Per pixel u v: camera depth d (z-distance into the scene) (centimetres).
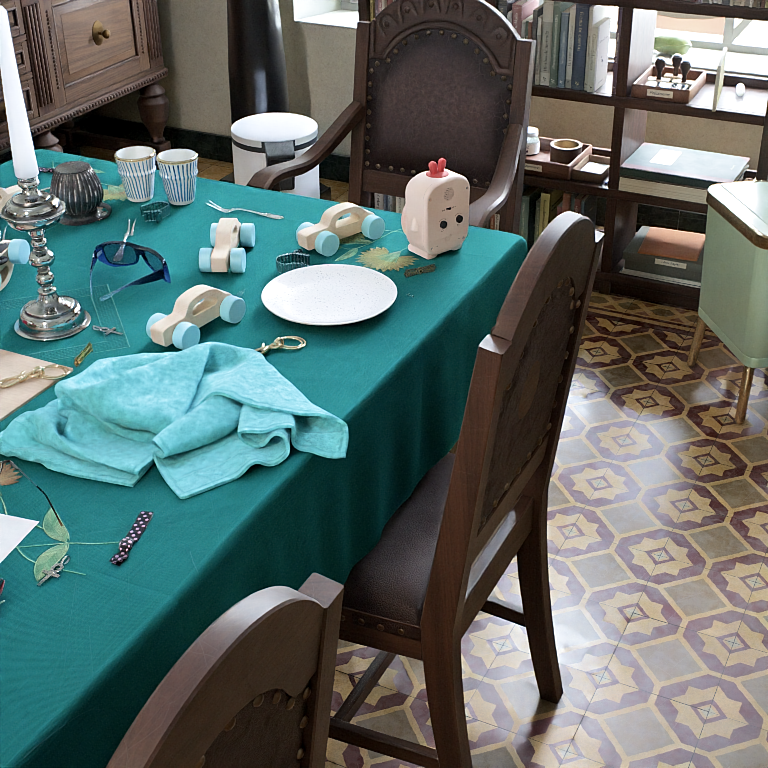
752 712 213.8
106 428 156.2
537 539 200.5
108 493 145.5
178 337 173.7
